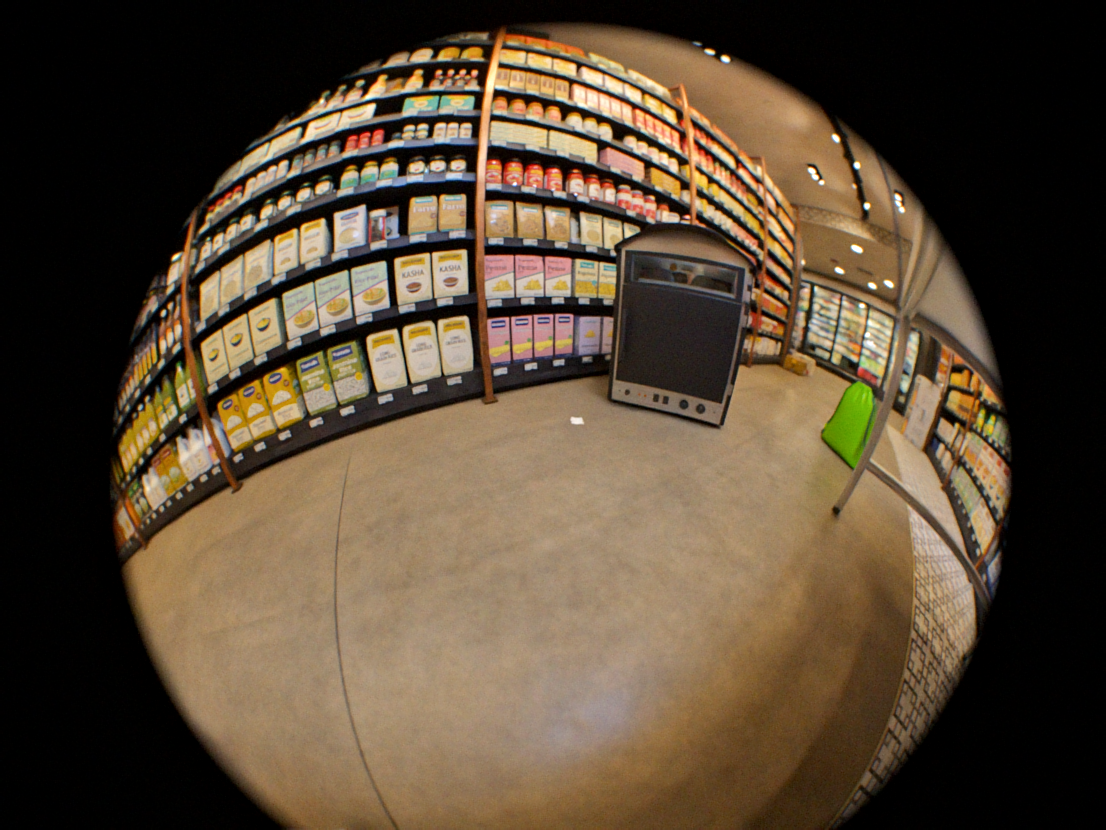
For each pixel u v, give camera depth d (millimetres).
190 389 316
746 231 1445
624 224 1035
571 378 1416
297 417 754
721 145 766
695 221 1160
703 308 744
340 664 287
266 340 528
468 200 740
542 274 1009
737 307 685
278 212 255
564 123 518
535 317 1116
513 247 912
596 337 1330
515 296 1026
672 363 903
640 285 822
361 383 867
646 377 977
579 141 624
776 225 1478
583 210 961
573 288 1133
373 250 601
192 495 437
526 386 1307
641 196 935
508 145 542
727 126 673
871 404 641
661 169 852
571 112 503
